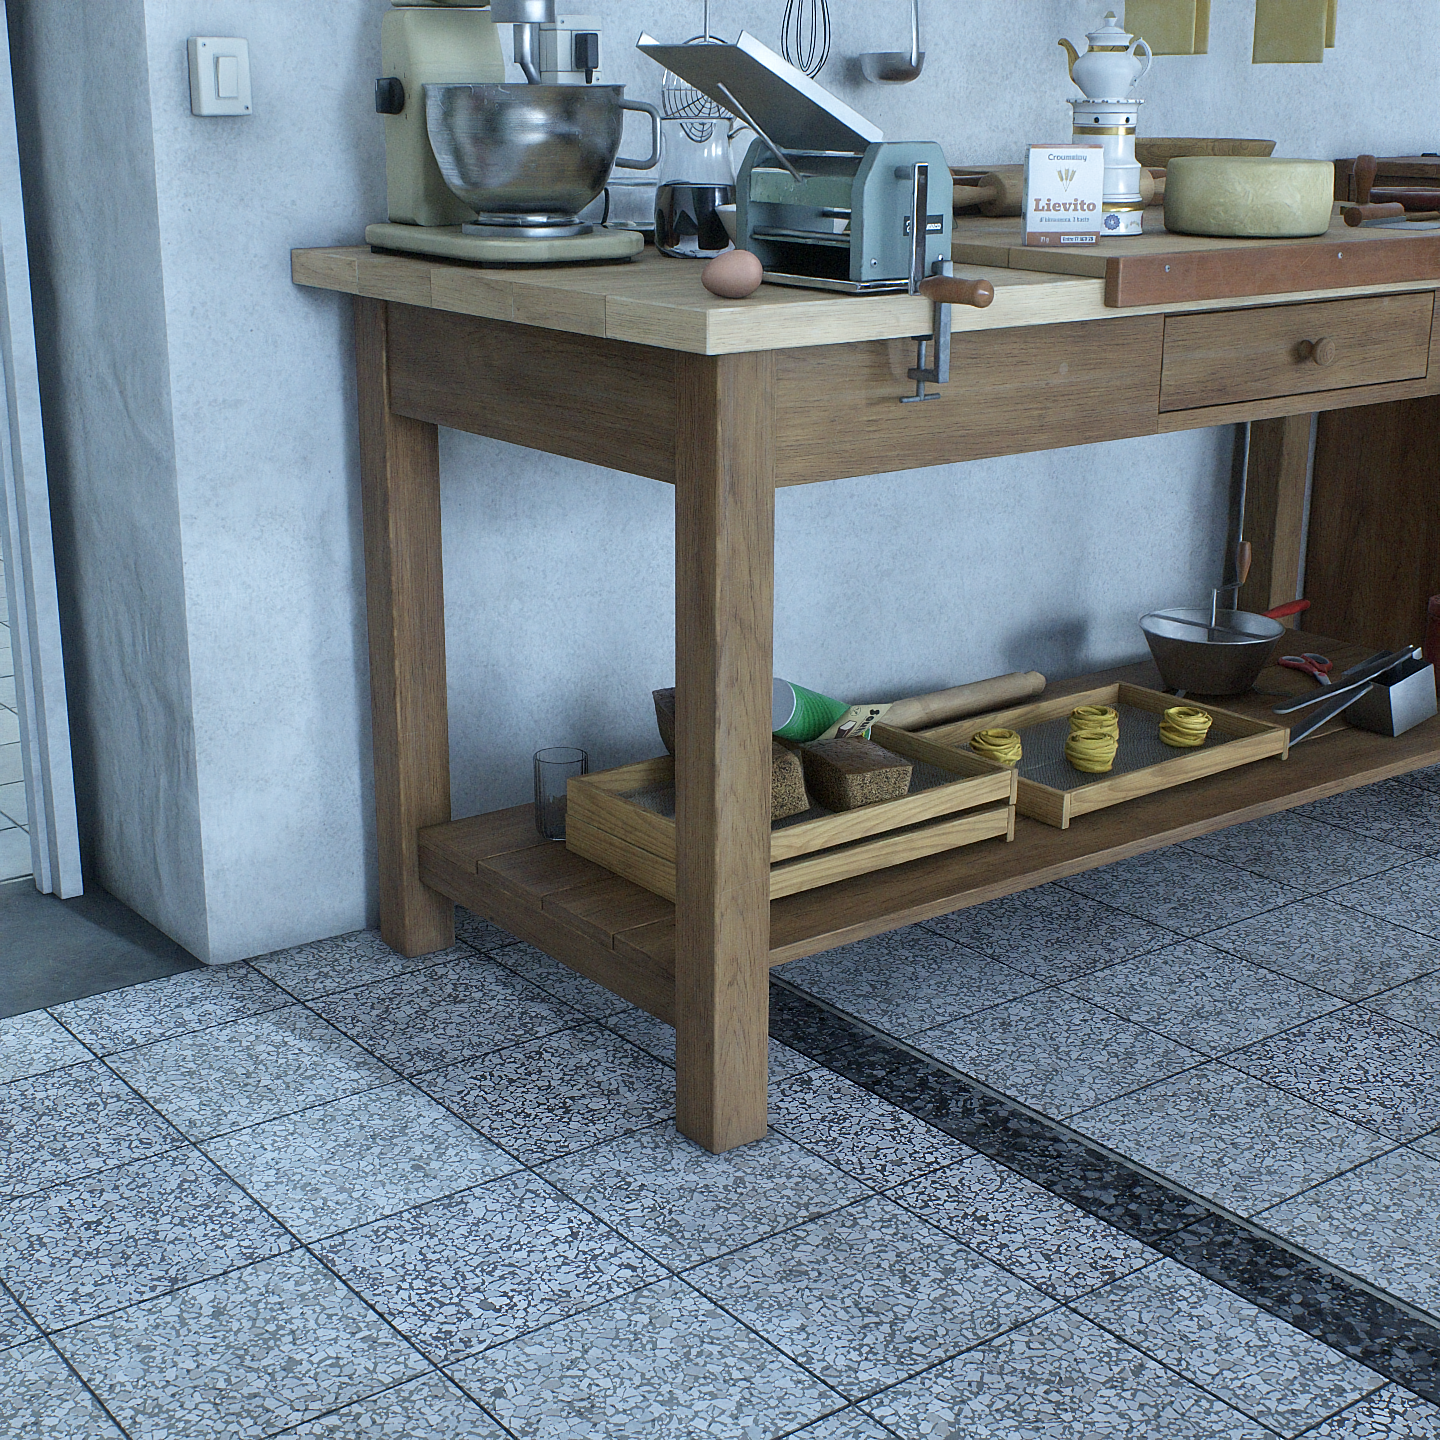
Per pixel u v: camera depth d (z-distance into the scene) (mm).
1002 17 3057
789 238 2051
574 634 2859
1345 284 2364
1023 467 3299
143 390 2495
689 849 2131
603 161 2269
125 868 2821
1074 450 3359
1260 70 3412
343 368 2563
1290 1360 1850
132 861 2796
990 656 3352
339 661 2653
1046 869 2509
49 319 2696
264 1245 2024
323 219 2502
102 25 2407
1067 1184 2140
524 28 2261
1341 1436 1748
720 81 1939
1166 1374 1830
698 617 2050
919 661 3259
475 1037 2459
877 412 2094
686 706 2092
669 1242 2032
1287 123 3481
